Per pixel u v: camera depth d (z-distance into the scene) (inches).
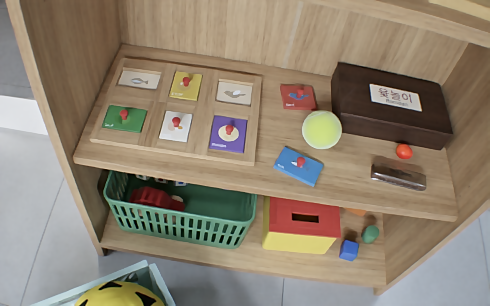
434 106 29.50
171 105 28.64
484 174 24.24
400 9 14.78
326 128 26.43
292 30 29.72
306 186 26.53
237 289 37.87
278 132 28.85
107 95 28.55
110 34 29.28
